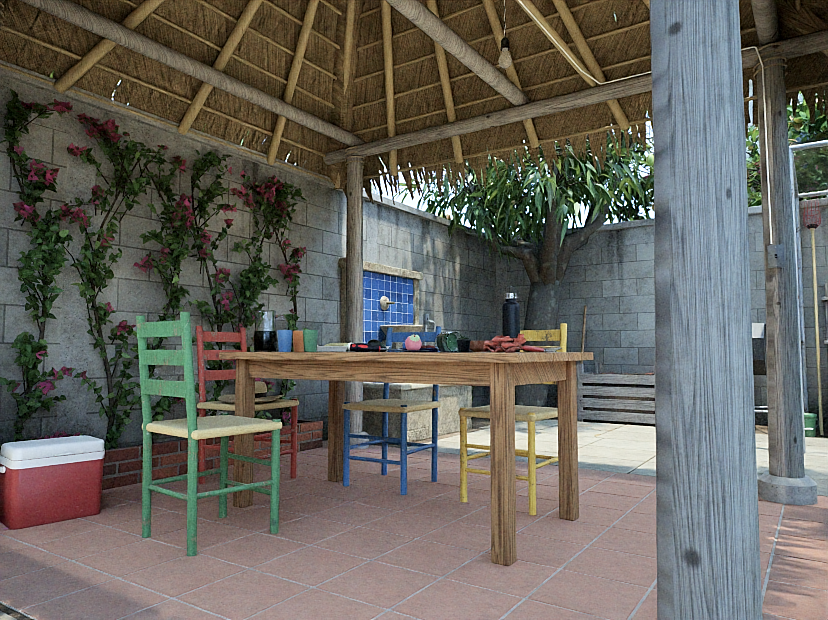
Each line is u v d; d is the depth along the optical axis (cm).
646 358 682.9
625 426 602.6
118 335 351.3
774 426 309.3
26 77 323.0
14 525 255.1
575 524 262.1
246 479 291.3
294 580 198.2
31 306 316.1
